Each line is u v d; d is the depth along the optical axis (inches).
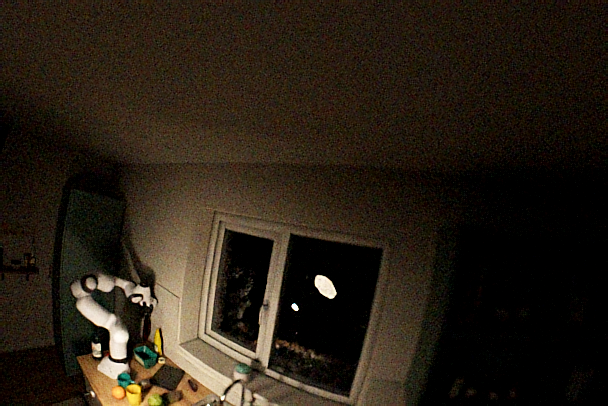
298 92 19.77
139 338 52.06
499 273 25.03
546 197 24.05
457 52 10.58
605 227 17.34
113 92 20.53
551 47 6.40
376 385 28.09
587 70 5.93
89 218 52.66
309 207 39.73
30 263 41.46
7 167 34.12
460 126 18.72
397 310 30.58
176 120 29.09
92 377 24.89
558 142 13.78
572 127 10.93
